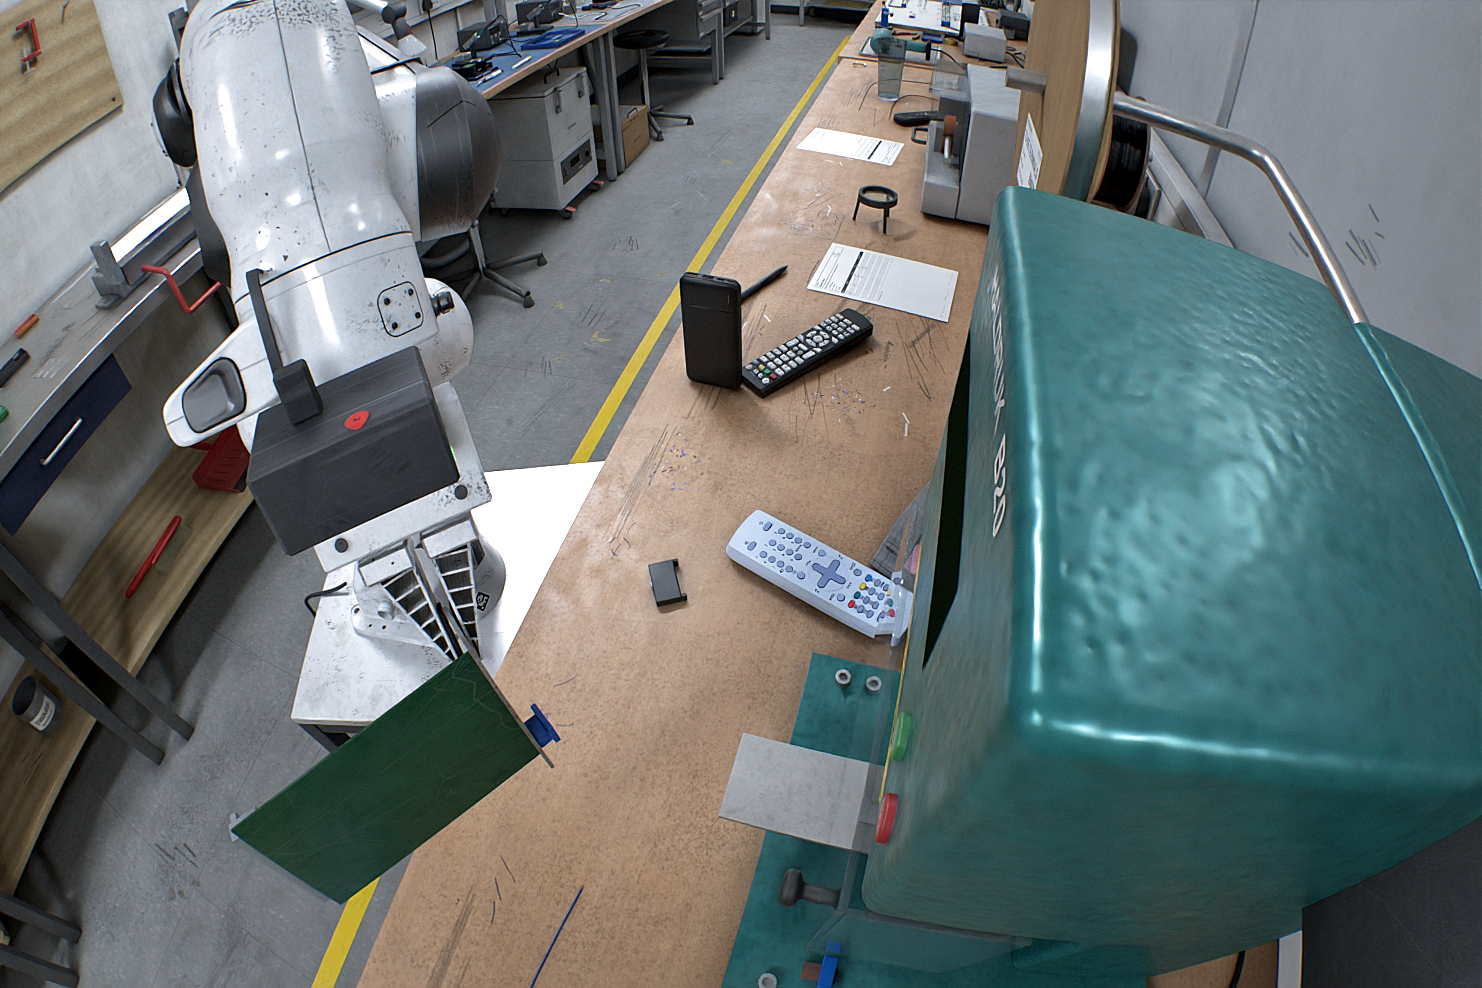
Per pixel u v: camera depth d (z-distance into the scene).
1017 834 0.122
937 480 0.290
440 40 2.536
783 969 0.398
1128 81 1.196
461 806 0.350
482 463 1.952
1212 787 0.090
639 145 3.429
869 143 1.358
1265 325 0.161
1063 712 0.093
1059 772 0.097
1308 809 0.088
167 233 1.122
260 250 0.211
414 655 0.763
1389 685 0.085
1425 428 0.133
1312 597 0.100
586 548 0.670
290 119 0.198
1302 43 0.492
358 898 1.143
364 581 0.281
